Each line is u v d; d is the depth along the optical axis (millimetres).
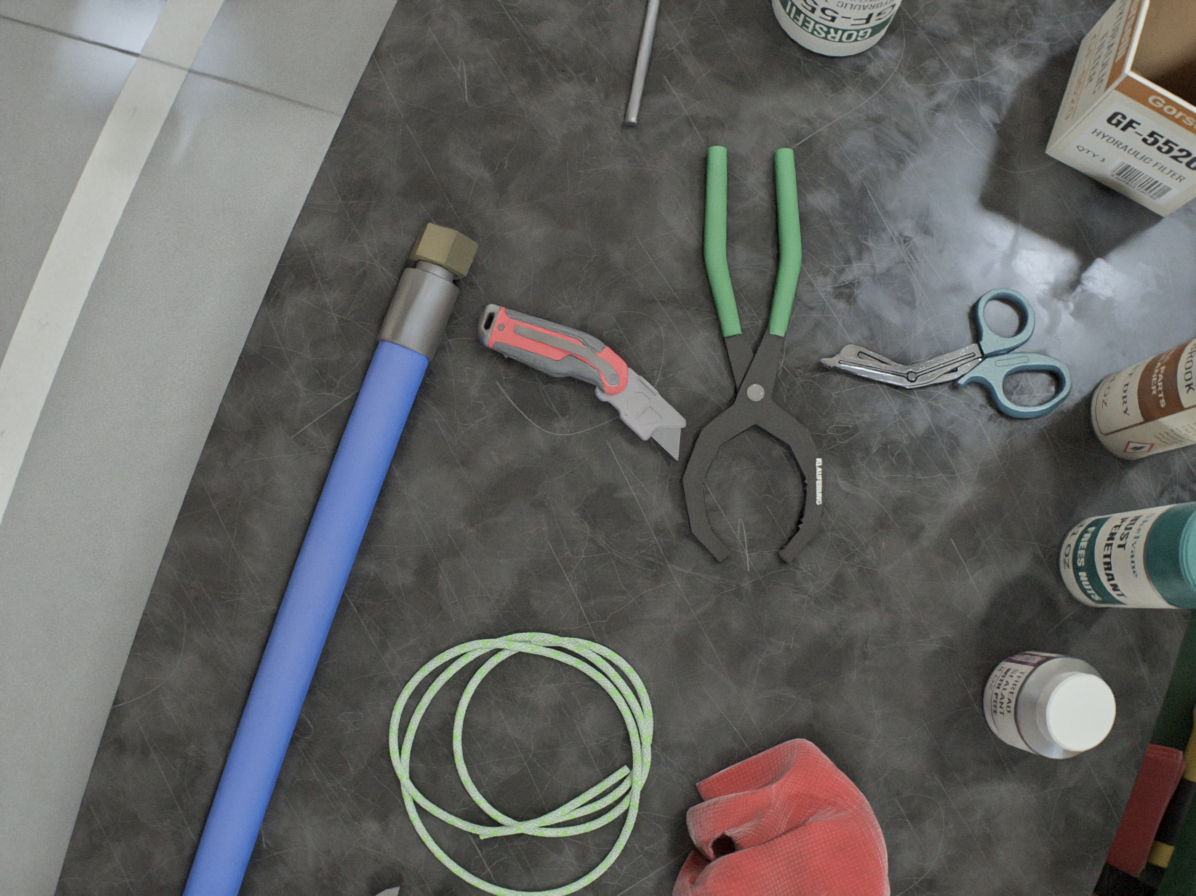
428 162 845
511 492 818
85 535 1727
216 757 798
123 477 1737
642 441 821
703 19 857
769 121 847
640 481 818
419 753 798
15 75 1817
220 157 1793
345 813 793
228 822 756
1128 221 838
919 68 852
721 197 825
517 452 821
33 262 1777
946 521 814
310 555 778
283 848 791
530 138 847
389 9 1819
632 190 842
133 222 1783
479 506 817
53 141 1801
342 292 835
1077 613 805
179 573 813
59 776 1684
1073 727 694
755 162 844
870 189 841
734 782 787
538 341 807
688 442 821
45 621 1712
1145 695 798
